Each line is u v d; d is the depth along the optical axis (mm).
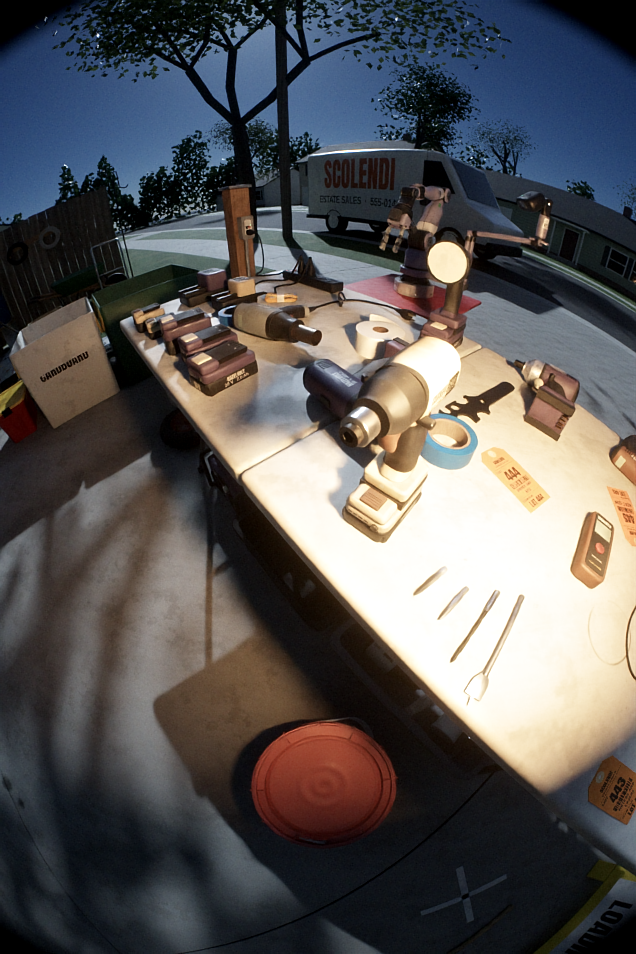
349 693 847
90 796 547
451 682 252
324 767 542
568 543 338
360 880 435
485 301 3211
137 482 1392
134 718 762
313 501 392
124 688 823
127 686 829
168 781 641
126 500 1325
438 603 305
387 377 211
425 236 811
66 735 673
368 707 816
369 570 333
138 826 515
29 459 1537
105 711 761
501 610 293
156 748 708
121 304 1537
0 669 765
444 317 604
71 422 1741
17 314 3138
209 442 482
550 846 370
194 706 811
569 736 191
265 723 789
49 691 763
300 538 361
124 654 899
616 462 415
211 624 990
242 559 1148
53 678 799
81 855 368
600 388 2042
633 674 208
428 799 606
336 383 455
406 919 298
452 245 451
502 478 410
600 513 364
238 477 443
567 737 191
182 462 1467
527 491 394
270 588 1076
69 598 1012
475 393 545
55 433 1681
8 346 3289
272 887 420
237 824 570
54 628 924
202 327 647
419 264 890
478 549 343
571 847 330
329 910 356
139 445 1557
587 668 234
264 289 954
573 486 399
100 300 1881
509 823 489
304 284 972
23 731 632
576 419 511
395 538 357
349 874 454
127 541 1189
